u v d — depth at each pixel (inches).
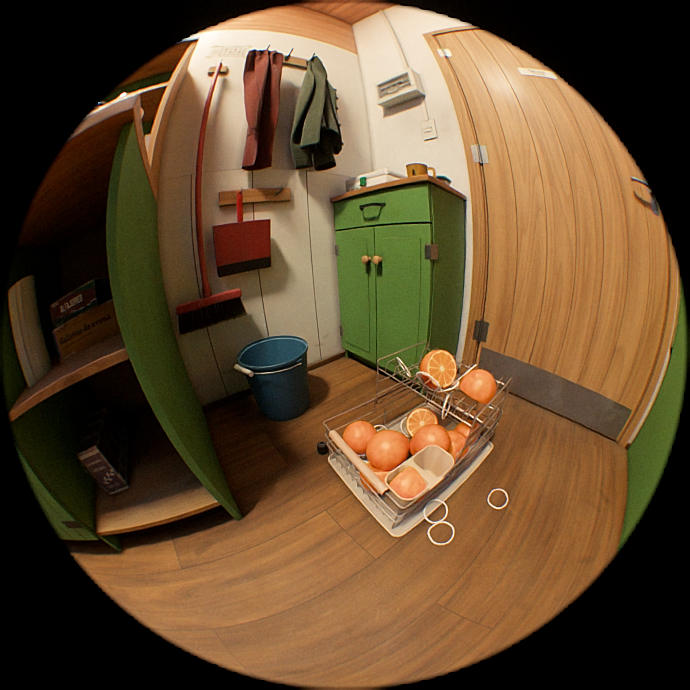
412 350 32.45
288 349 35.88
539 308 24.22
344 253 37.61
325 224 37.09
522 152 15.62
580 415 19.81
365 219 31.38
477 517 14.82
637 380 9.40
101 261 15.20
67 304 6.93
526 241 22.55
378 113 29.96
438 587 9.02
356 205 31.66
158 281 19.29
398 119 27.91
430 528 15.09
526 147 14.51
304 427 30.13
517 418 26.19
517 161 17.25
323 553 13.86
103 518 6.57
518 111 10.79
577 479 12.52
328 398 36.12
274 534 15.45
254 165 25.25
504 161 18.96
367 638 5.05
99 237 13.62
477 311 33.11
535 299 24.41
